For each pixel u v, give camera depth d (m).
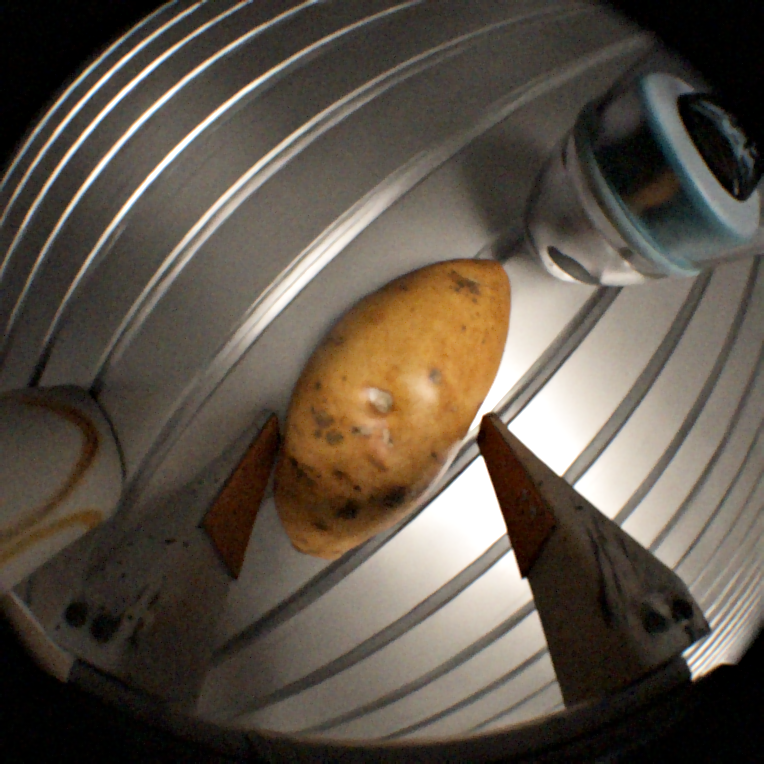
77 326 0.110
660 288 0.119
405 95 0.107
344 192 0.111
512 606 0.131
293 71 0.103
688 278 0.119
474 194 0.113
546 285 0.117
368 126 0.108
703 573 0.141
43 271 0.106
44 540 0.064
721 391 0.126
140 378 0.114
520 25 0.108
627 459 0.126
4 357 0.113
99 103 0.095
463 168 0.111
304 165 0.109
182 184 0.107
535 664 0.137
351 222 0.120
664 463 0.130
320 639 0.129
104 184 0.104
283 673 0.131
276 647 0.129
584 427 0.123
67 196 0.102
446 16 0.100
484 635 0.141
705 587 0.143
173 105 0.101
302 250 0.113
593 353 0.120
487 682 0.137
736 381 0.126
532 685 0.140
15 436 0.061
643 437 0.125
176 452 0.118
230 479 0.064
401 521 0.128
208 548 0.051
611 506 0.128
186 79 0.100
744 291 0.129
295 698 0.134
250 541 0.123
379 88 0.112
